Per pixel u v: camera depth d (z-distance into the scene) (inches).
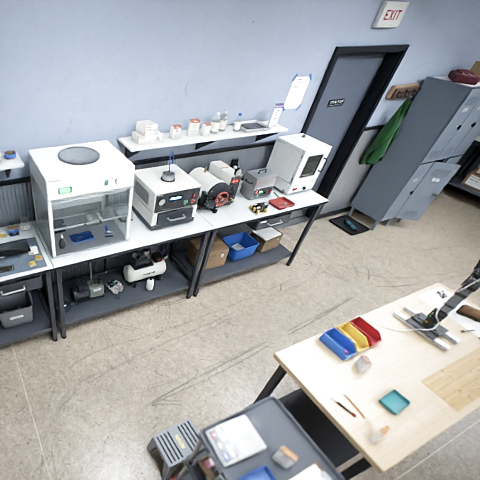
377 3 117.15
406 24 128.57
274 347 123.69
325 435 92.04
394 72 140.53
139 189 111.05
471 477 94.08
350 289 149.04
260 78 116.77
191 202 110.86
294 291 146.24
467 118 149.96
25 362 113.84
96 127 103.64
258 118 127.80
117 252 103.35
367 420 73.50
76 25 84.31
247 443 62.71
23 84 87.80
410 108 156.91
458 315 98.56
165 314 132.86
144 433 98.52
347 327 90.93
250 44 107.11
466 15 138.67
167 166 116.66
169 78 103.22
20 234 107.34
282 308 138.40
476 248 177.66
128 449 94.99
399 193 169.40
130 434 98.11
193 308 135.94
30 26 80.55
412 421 73.89
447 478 93.63
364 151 168.89
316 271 156.99
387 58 139.91
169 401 106.26
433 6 128.37
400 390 79.37
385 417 74.23
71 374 111.48
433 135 151.85
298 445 64.96
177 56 99.88
